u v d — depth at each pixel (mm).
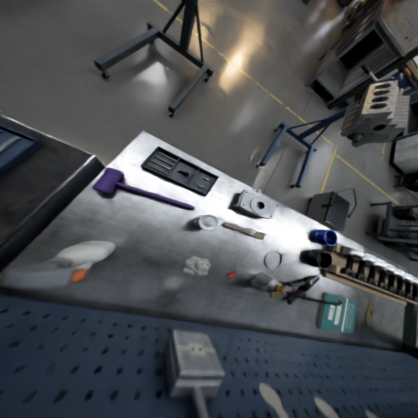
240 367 352
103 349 306
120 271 425
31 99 1100
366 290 841
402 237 2529
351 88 2296
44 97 1131
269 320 591
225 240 563
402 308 996
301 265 696
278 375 370
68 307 351
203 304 501
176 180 517
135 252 445
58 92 1169
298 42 2569
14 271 192
